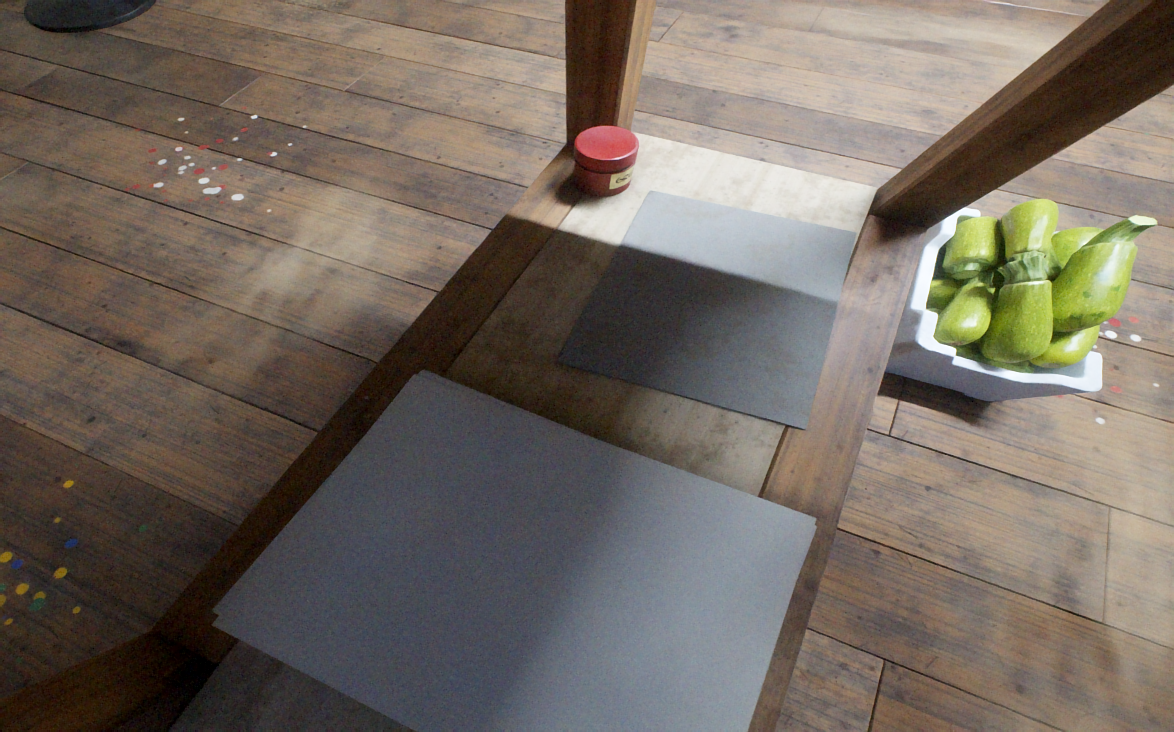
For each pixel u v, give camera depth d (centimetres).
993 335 44.4
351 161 74.2
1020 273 42.0
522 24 91.6
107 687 21.2
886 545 46.6
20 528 48.9
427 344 33.2
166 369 57.4
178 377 56.9
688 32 89.1
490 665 21.3
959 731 39.6
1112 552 45.7
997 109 27.9
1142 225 39.7
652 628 21.9
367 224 67.9
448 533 24.0
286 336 59.3
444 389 27.8
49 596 45.9
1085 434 51.2
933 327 46.0
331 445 29.9
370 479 25.4
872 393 30.8
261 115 80.1
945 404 53.2
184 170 74.1
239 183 72.4
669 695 20.7
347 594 22.8
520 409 27.2
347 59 87.3
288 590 23.0
